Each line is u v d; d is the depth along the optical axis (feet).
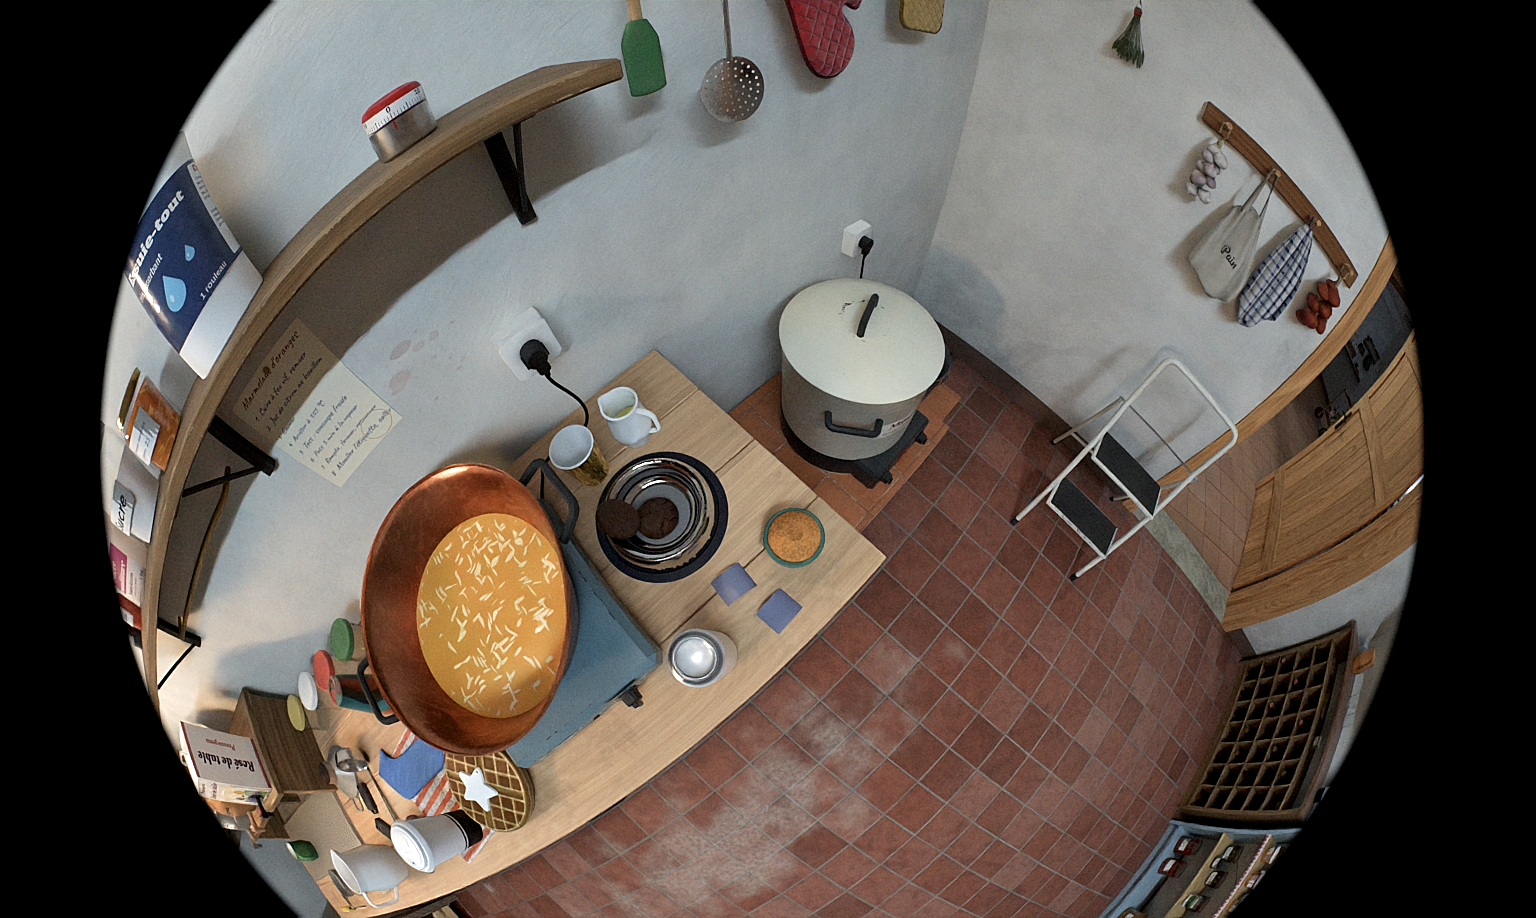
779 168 2.251
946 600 4.372
